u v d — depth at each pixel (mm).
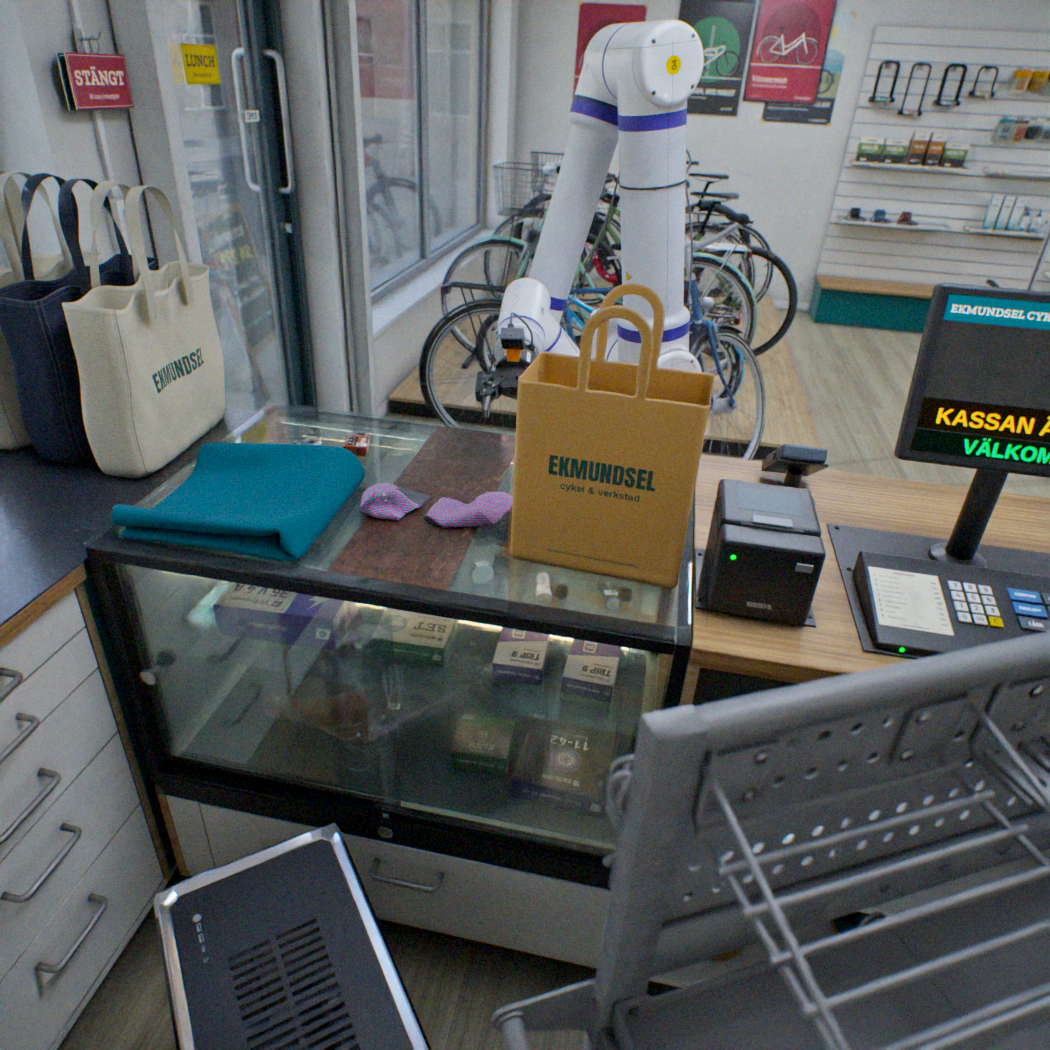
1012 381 1056
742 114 5762
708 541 1238
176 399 1512
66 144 1746
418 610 1136
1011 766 651
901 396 4679
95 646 1290
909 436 1100
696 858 630
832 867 713
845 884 547
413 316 4317
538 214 4098
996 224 5700
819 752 607
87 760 1311
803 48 5483
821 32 5417
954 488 1518
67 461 1482
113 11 1798
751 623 1107
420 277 4724
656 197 1478
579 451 1102
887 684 576
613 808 625
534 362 1152
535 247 3384
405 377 4331
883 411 4445
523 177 6291
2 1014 1198
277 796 1434
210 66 2472
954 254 5924
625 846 596
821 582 1207
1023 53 5239
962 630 1071
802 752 599
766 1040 700
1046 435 1066
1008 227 5695
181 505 1303
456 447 1573
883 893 756
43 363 1365
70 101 1702
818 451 1346
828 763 619
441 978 1559
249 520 1188
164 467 1502
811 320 6112
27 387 1401
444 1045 1452
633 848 580
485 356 4036
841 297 5923
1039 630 1067
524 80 5941
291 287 3217
